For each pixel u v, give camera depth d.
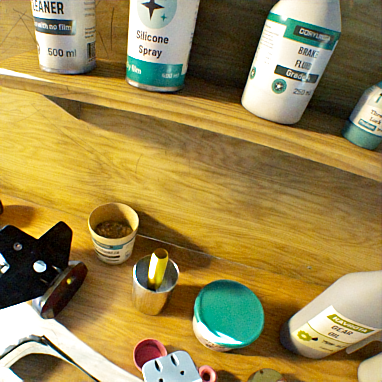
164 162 0.385
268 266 0.486
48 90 0.237
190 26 0.204
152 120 0.342
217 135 0.333
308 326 0.340
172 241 0.507
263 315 0.365
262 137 0.218
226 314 0.362
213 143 0.343
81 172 0.442
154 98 0.226
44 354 0.347
